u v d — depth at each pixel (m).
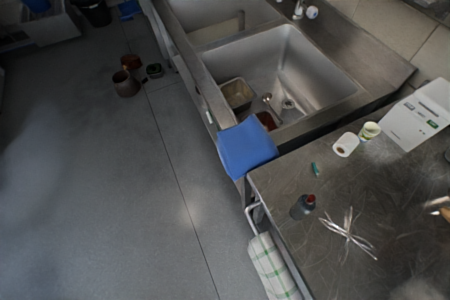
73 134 1.821
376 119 0.708
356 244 0.526
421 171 0.613
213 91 0.825
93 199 1.530
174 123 1.839
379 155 0.643
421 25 0.673
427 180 0.599
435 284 0.480
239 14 1.203
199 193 1.523
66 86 2.114
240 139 0.700
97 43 2.444
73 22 2.423
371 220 0.553
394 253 0.514
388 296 0.473
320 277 0.495
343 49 0.918
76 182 1.600
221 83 1.145
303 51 1.019
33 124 1.891
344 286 0.485
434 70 0.690
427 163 0.625
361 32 0.836
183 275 1.276
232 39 0.982
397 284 0.483
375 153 0.647
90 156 1.707
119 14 2.731
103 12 2.496
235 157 0.664
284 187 0.605
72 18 2.452
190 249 1.345
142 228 1.419
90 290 1.256
